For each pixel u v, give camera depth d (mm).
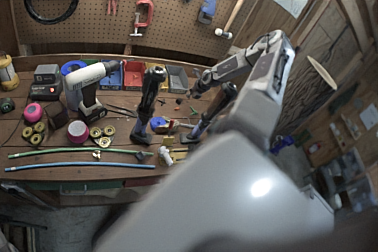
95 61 825
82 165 569
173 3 659
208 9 675
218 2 673
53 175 510
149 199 113
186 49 906
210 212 117
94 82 548
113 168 600
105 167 592
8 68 555
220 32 788
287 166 2200
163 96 900
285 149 2425
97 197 1128
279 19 848
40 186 569
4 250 210
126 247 88
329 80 532
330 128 2065
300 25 850
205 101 982
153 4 648
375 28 647
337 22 809
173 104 886
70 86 465
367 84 1298
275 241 51
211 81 627
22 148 517
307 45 1069
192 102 940
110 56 838
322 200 865
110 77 863
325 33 937
